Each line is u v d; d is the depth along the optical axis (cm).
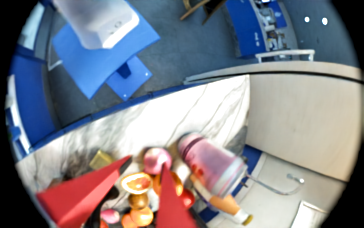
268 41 100.7
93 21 6.9
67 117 40.8
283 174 21.0
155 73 92.6
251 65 37.1
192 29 106.0
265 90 34.9
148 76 87.9
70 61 10.2
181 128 15.8
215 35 133.9
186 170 18.9
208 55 130.9
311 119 13.4
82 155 6.5
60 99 33.3
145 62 83.9
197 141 12.9
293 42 162.4
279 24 167.4
